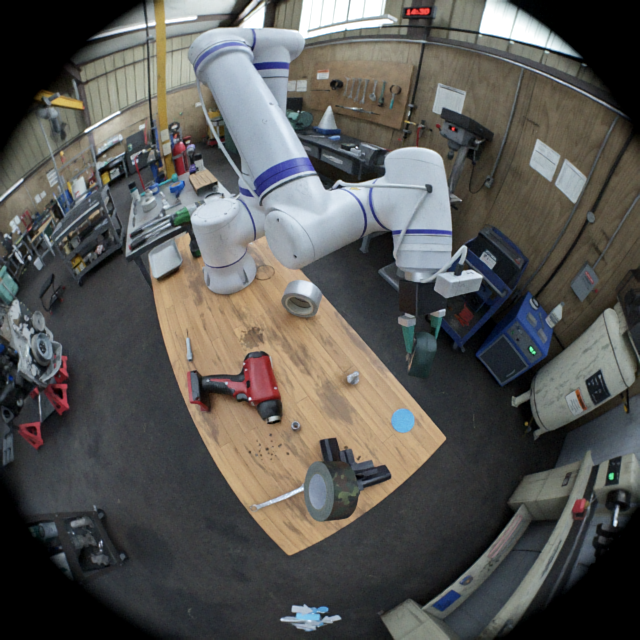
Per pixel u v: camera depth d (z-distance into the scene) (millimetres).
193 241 818
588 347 724
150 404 1254
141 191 3171
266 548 835
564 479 534
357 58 1268
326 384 634
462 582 436
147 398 1273
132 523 641
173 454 1099
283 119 268
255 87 226
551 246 1095
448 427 1373
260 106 241
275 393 548
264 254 900
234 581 593
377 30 838
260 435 537
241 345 674
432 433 567
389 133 1816
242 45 167
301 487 465
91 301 1647
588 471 365
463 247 262
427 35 599
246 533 883
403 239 324
